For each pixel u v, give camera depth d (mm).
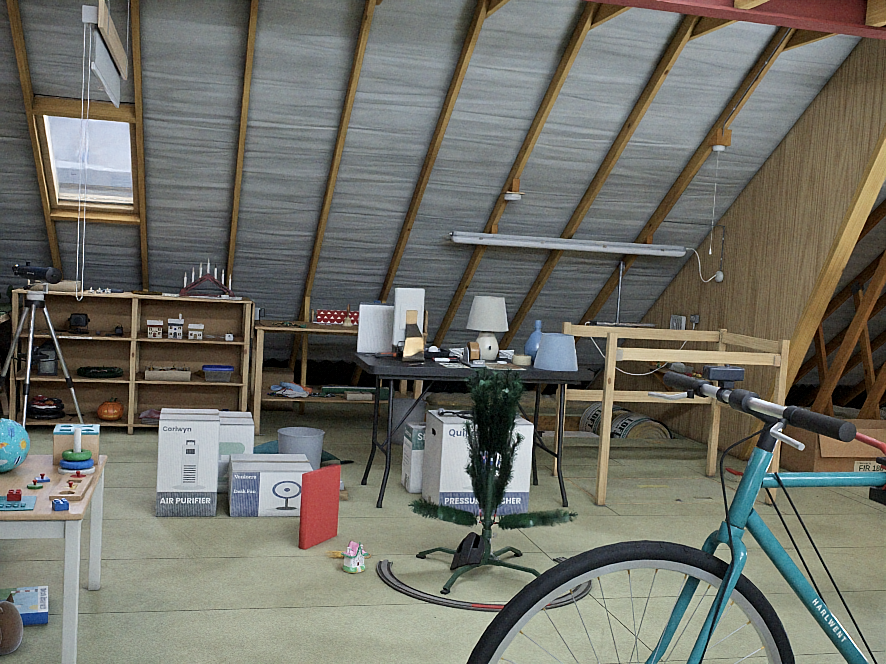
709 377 1866
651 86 6019
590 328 6080
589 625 3646
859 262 7571
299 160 6409
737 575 1782
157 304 6979
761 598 1853
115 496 5025
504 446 4130
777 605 3990
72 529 2924
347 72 5773
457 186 6792
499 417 4069
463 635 3477
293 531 4605
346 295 7882
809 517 5464
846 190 5988
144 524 4572
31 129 5810
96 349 6908
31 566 3914
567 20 5575
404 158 6487
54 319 6823
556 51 5776
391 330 5512
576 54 5677
